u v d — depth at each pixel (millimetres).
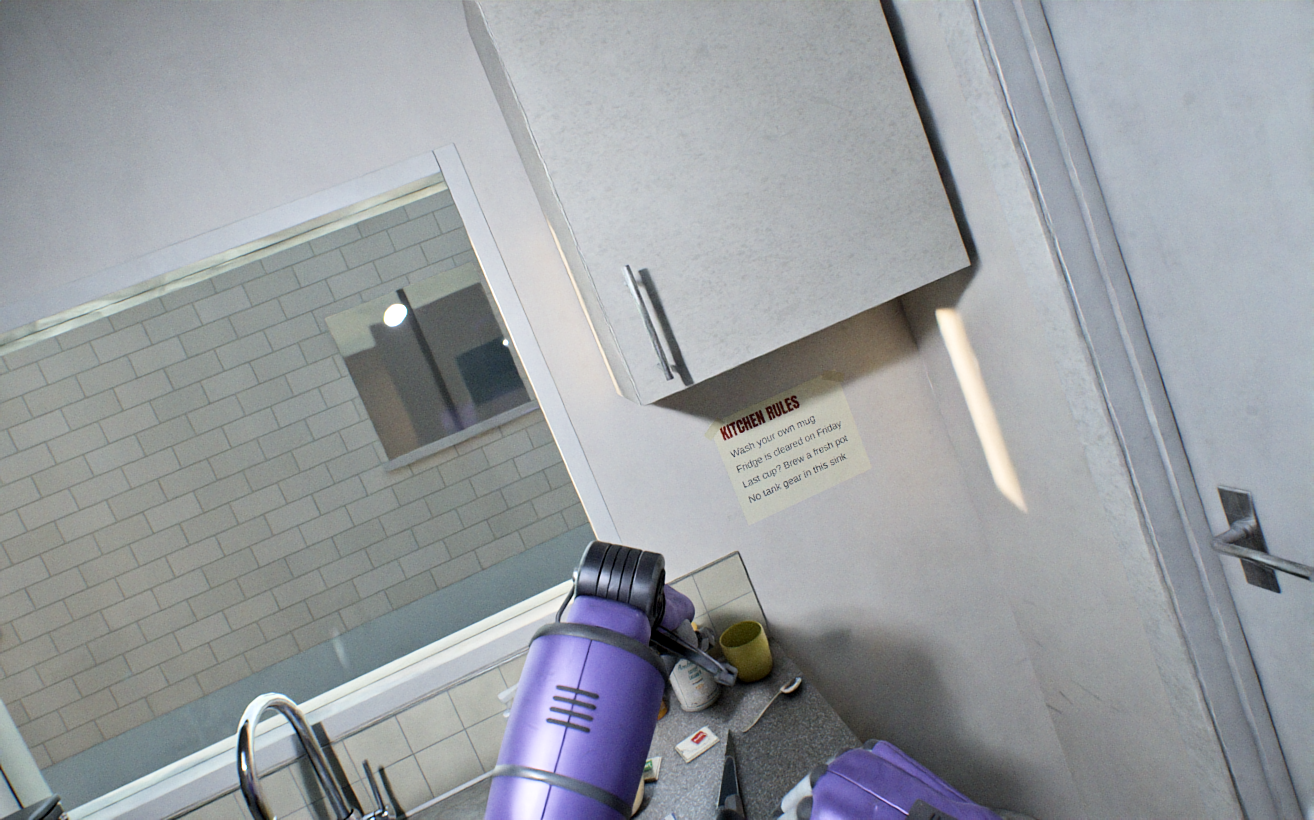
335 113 1169
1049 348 999
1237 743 1007
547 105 931
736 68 971
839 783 647
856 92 1001
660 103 956
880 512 1366
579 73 936
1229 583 976
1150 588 1001
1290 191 707
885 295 1023
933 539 1388
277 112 1154
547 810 532
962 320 1189
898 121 1014
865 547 1365
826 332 1330
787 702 1119
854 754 678
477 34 1073
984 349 1163
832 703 1369
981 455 1301
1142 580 1010
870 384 1350
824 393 1334
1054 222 919
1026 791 1450
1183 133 786
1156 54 779
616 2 940
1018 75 901
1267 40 674
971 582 1406
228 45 1137
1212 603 981
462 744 1246
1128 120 842
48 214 1106
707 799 981
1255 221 751
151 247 1133
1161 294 894
